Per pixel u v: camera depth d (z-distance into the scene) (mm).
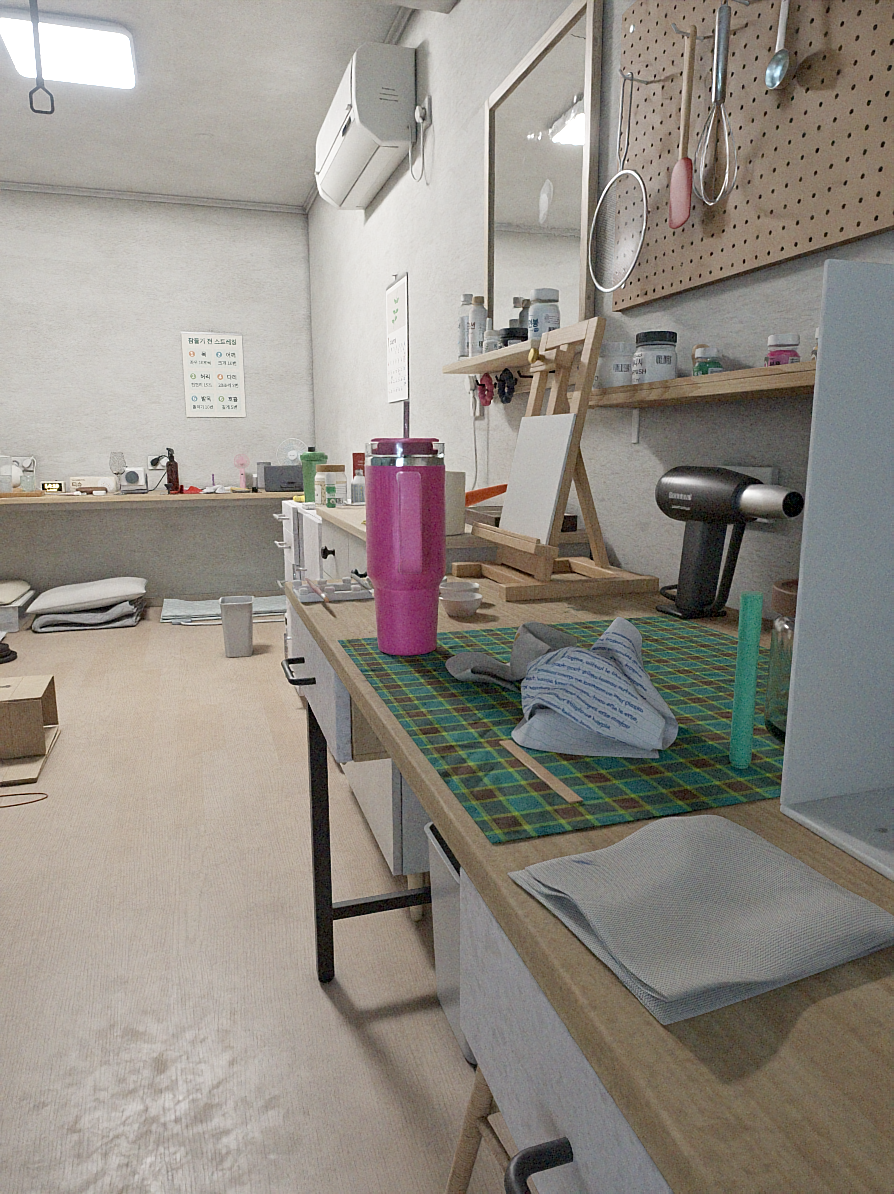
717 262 1142
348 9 2549
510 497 1376
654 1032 318
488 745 618
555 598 1208
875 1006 333
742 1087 291
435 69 2334
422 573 851
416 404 2741
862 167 892
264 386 4819
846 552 482
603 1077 320
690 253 1201
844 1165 259
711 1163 260
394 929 1629
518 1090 420
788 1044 312
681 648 908
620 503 1478
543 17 1654
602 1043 319
